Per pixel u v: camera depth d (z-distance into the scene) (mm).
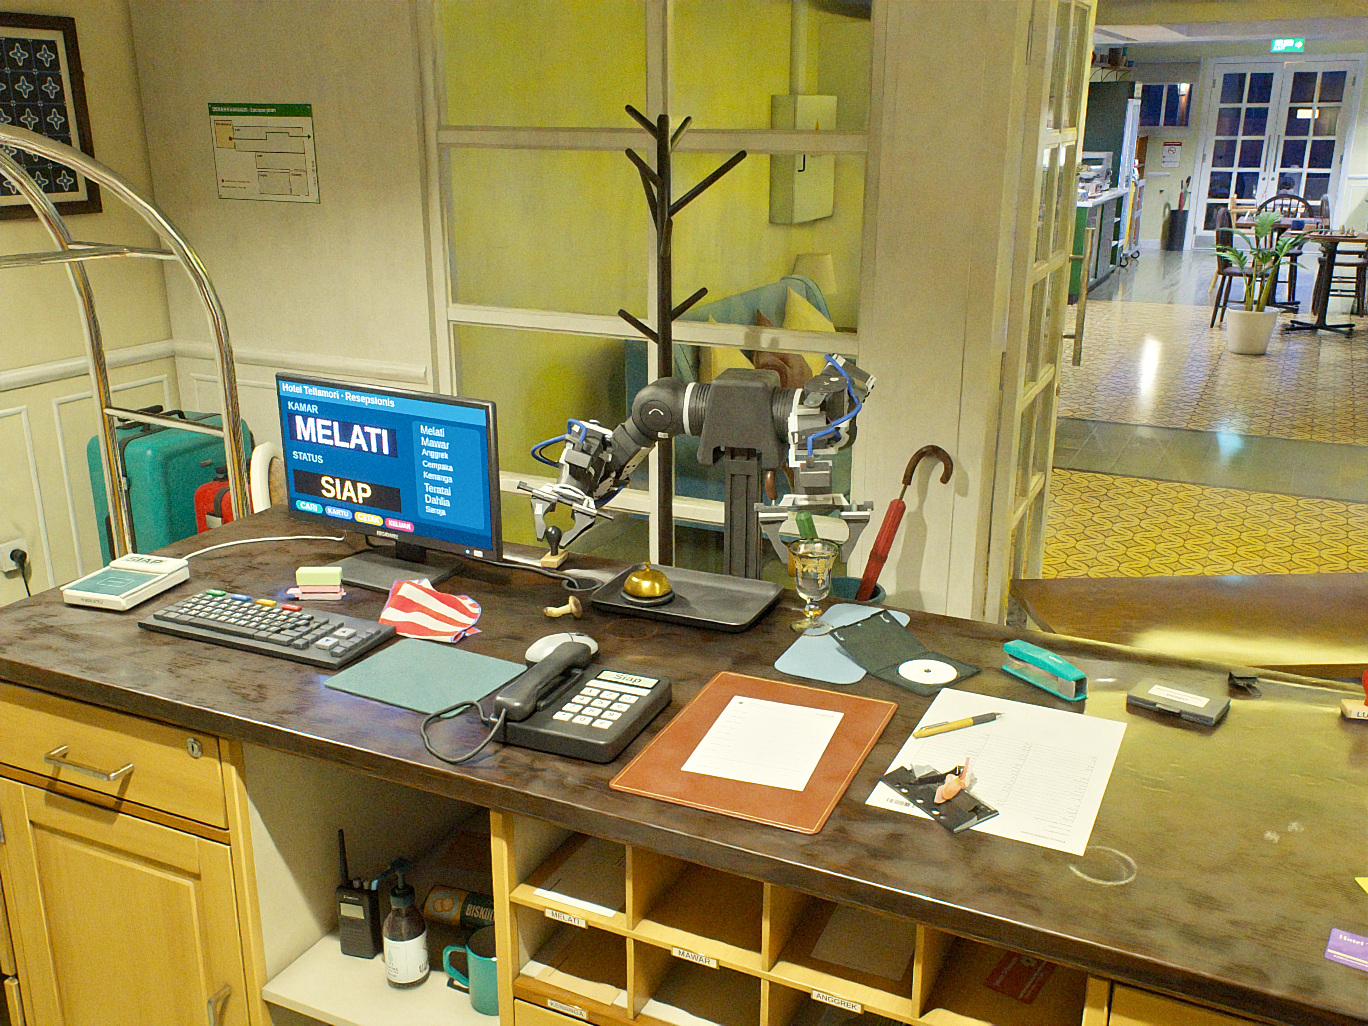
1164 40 11845
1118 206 13134
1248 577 3604
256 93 4059
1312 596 3467
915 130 3190
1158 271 13846
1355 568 4975
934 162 3191
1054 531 5396
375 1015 1778
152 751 1782
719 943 1478
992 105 3100
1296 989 1155
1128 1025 1248
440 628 1915
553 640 1800
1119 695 1721
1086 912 1259
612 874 1608
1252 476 6202
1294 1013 1148
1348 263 10703
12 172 2648
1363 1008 1133
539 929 1655
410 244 3962
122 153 4228
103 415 2993
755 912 1534
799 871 1338
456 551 2067
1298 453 6612
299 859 1872
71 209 4061
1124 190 12879
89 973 1996
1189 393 7988
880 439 3451
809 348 3522
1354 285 12708
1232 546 5218
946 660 1825
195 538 2335
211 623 1900
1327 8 6921
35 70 3910
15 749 1917
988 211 3171
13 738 1912
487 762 1540
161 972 1915
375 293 4072
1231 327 9234
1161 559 5066
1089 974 1255
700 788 1476
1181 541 5276
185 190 4296
